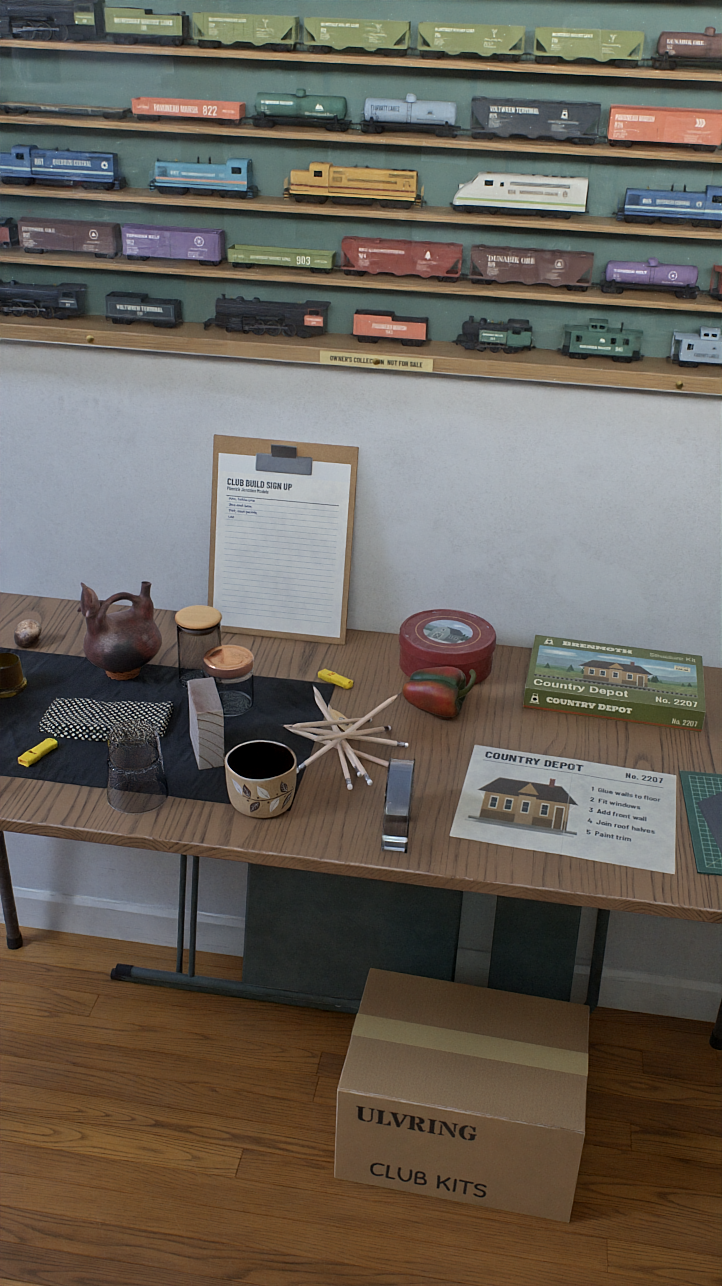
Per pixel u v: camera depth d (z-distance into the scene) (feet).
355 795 5.313
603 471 6.070
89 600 5.805
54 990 7.632
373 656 6.391
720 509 6.068
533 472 6.130
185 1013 7.501
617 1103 7.012
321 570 6.392
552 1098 6.172
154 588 6.791
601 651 6.276
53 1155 6.582
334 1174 6.504
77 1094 6.940
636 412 5.906
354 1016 7.526
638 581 6.318
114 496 6.561
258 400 6.178
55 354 6.233
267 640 6.504
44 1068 7.094
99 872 7.849
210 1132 6.745
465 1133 6.159
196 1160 6.584
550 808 5.270
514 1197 6.312
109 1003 7.552
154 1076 7.070
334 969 7.337
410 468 6.222
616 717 5.907
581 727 5.855
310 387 6.103
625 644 6.499
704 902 4.773
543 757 5.614
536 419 5.999
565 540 6.274
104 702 5.875
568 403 5.937
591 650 6.281
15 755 5.484
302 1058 7.223
